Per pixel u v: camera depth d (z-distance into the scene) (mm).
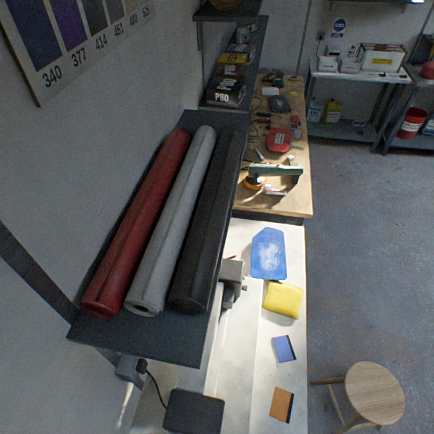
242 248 1443
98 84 522
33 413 456
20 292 401
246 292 1202
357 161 3356
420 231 2618
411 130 3261
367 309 2129
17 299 396
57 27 390
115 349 506
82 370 597
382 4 2787
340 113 3548
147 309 516
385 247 2508
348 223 2710
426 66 2725
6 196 357
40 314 448
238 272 1120
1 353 378
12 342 396
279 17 3054
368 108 3582
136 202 659
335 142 3633
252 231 1515
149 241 597
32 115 381
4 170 349
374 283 2274
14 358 403
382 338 1980
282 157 1948
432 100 3350
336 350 1938
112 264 544
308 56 3283
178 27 905
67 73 424
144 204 652
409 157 3389
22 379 423
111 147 601
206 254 560
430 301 2152
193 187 701
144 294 500
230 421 896
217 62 1488
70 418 571
